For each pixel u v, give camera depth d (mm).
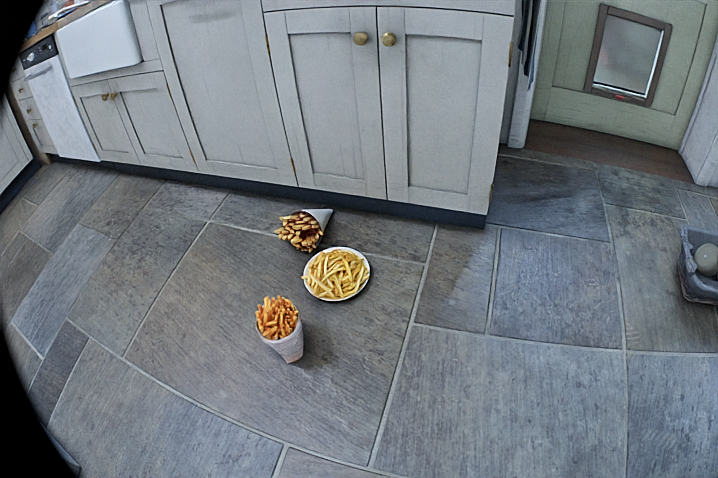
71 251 1154
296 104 994
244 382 857
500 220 1279
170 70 984
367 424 797
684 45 1261
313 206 1337
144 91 1076
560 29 1416
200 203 1359
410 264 1149
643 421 741
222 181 1393
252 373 879
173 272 1113
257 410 804
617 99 1568
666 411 746
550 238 1216
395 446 757
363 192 1172
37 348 799
